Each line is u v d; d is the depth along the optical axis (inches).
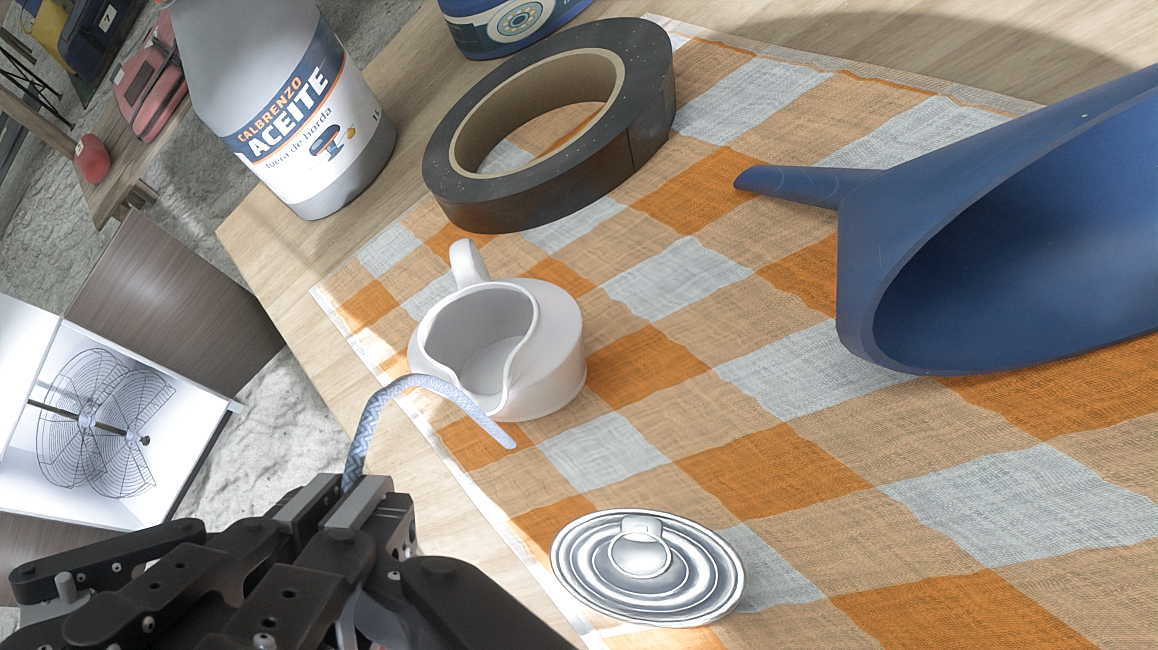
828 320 8.53
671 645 9.15
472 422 12.63
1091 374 6.70
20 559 47.36
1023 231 7.05
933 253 7.55
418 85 16.11
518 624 2.60
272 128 14.61
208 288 40.36
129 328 41.42
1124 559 6.29
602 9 12.36
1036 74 7.52
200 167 70.99
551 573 10.74
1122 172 6.41
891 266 6.37
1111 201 6.54
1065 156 6.63
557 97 12.34
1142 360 6.46
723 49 10.38
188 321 42.51
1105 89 5.26
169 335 43.17
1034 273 6.99
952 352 7.23
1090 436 6.62
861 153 8.65
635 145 10.50
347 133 15.10
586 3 12.49
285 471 47.62
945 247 7.50
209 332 44.14
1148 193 6.34
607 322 10.91
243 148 15.48
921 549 7.38
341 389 15.92
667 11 11.31
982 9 8.02
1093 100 5.29
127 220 34.09
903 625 7.38
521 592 11.11
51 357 62.40
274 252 19.70
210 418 53.97
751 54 10.03
